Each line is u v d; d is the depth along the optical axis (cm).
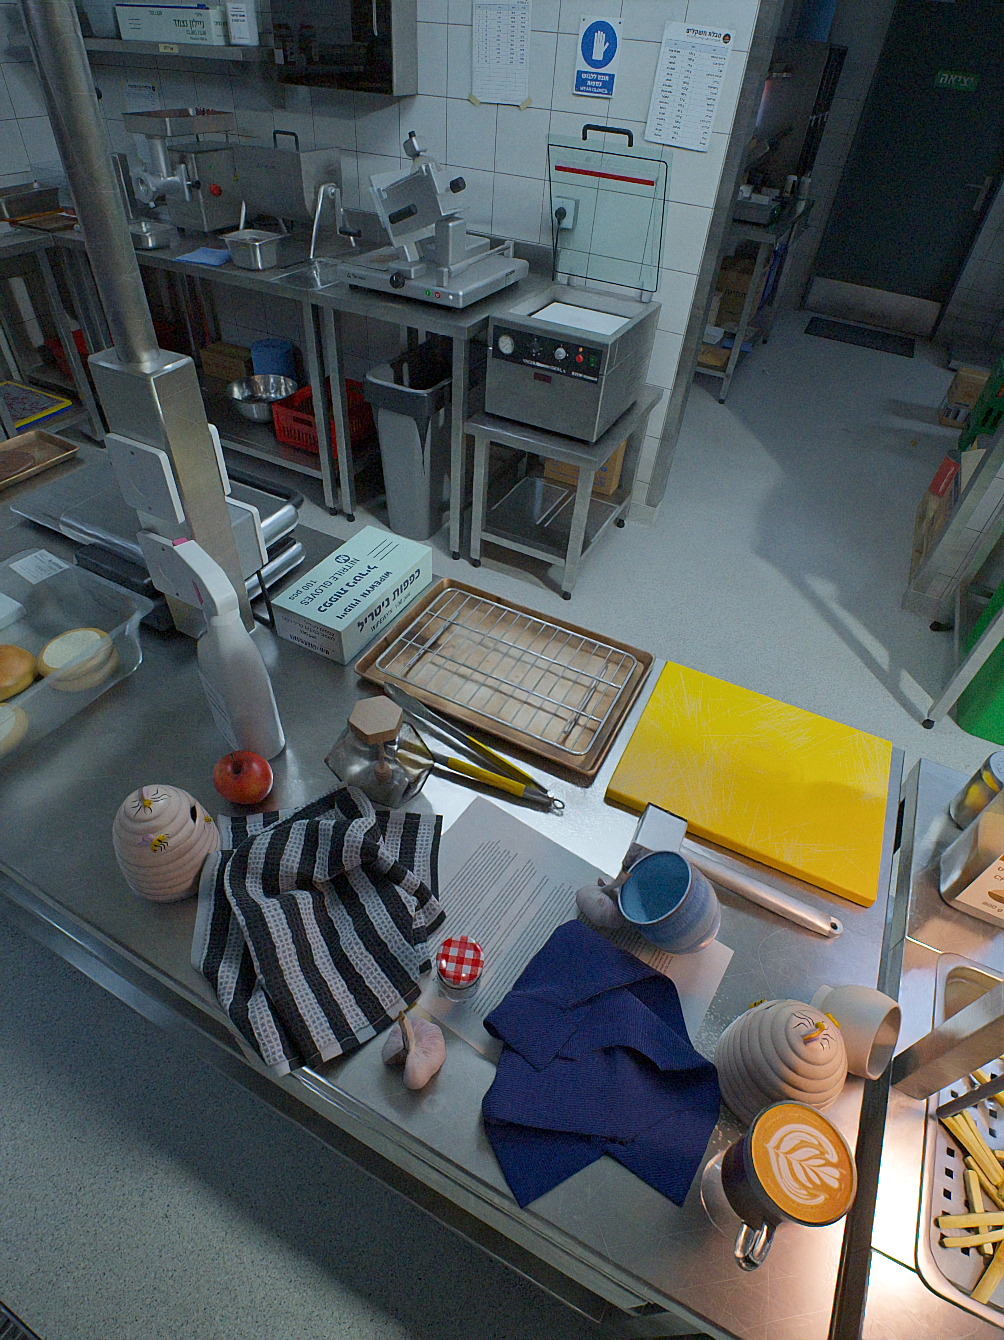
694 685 98.7
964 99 438.7
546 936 72.7
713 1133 60.4
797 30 391.9
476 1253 121.2
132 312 62.8
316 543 121.5
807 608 265.8
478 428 227.6
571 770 88.5
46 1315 110.6
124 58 278.2
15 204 271.1
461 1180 59.7
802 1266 53.7
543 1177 57.1
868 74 449.9
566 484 286.6
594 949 69.4
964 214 474.8
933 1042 59.4
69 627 102.2
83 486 126.5
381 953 68.1
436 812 83.0
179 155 248.9
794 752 90.8
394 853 78.2
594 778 88.2
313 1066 60.7
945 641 256.8
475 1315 114.9
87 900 72.1
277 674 97.9
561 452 218.7
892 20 427.4
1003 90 427.2
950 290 503.9
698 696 97.2
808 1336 50.5
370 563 107.1
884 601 272.5
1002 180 449.8
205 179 255.0
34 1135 129.1
